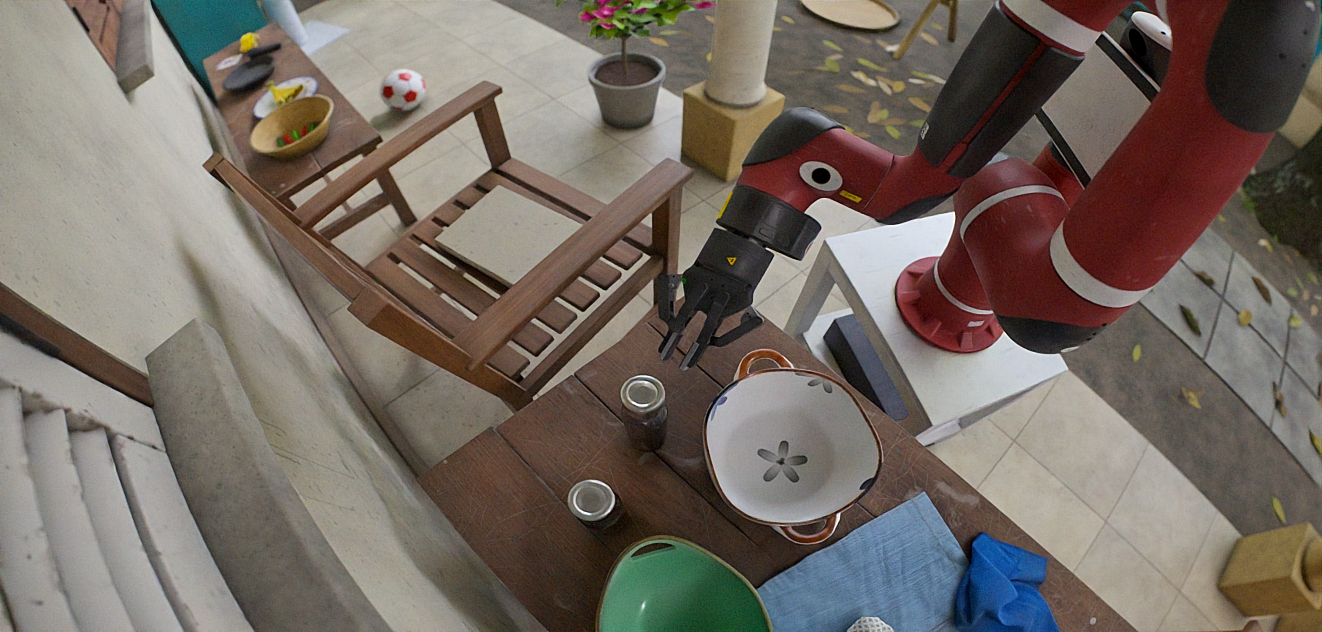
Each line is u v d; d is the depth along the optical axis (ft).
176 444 1.118
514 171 4.000
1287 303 5.441
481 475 2.329
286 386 2.455
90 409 0.853
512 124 6.284
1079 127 1.667
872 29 7.868
